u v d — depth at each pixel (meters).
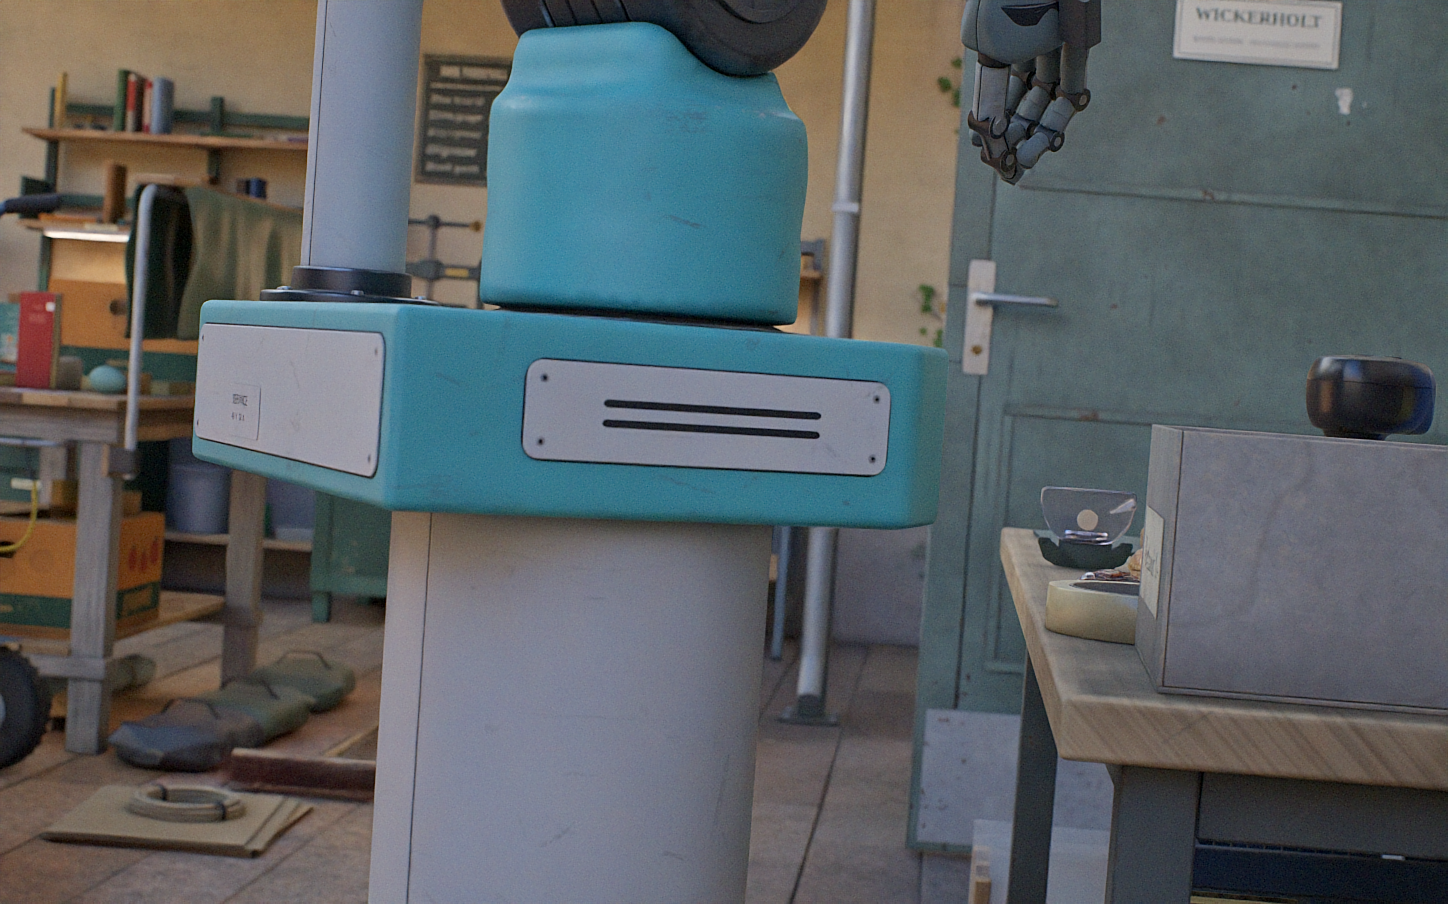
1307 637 1.036
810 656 6.041
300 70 8.089
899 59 7.898
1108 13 4.377
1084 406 4.410
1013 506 4.426
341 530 7.418
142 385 5.116
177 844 4.039
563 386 0.941
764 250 1.025
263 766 4.589
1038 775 2.147
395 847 1.024
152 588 5.417
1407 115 4.352
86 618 4.872
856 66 5.971
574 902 0.991
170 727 4.769
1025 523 4.426
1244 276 4.383
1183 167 4.381
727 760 1.027
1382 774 1.001
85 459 4.858
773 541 7.349
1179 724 1.008
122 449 4.792
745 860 1.058
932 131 7.898
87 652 4.874
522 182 1.022
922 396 1.023
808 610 6.046
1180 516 1.041
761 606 1.049
